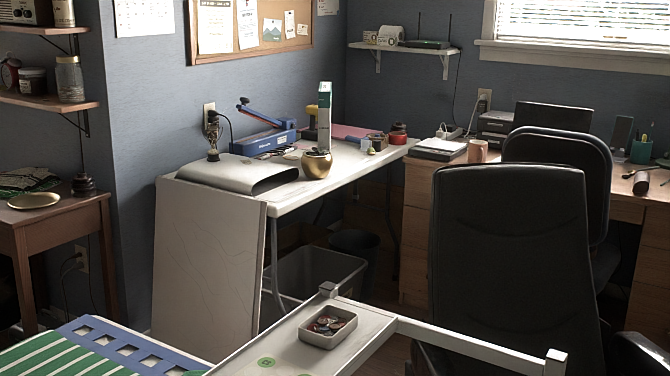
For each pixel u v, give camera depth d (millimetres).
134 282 2533
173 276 2471
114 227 2434
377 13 3441
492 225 1779
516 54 3091
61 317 2777
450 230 1779
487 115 2966
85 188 2291
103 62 2224
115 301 2498
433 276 1802
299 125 3335
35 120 2527
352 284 2761
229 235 2292
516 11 3058
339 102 3642
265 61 2992
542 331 1740
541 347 1727
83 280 2638
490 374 1700
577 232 1806
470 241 1775
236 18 2748
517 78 3132
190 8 2496
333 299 1048
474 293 1750
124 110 2334
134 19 2290
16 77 2358
